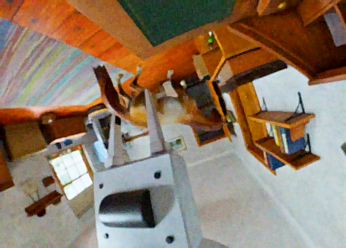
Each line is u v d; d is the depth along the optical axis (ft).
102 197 0.383
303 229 2.713
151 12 0.662
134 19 0.667
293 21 0.946
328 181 1.715
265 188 5.556
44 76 3.339
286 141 2.243
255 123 6.666
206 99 15.266
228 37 1.916
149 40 0.951
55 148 7.651
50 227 5.233
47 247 4.507
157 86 11.425
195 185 8.853
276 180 4.255
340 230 1.378
